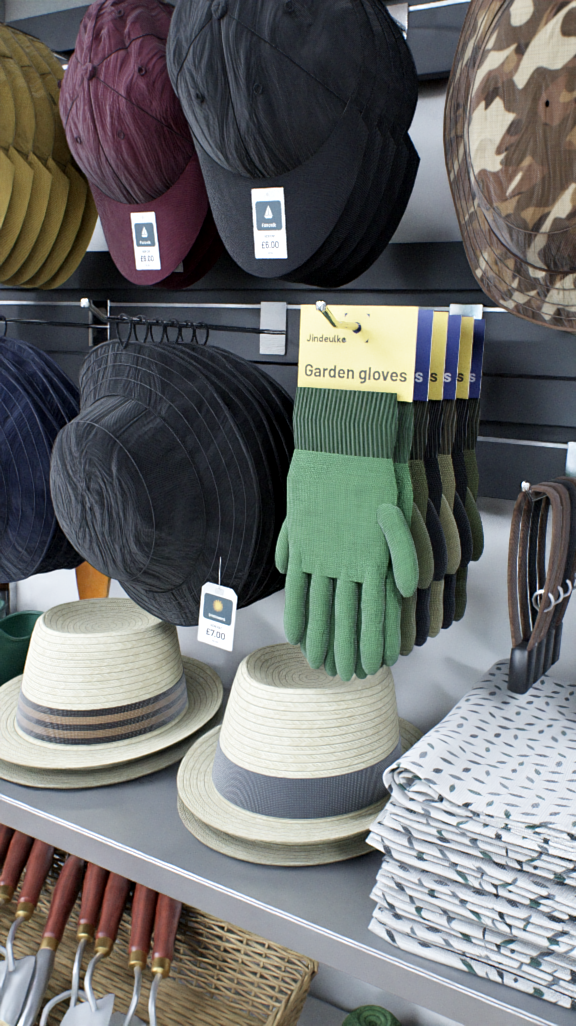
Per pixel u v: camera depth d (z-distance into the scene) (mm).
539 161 580
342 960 662
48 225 965
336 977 1121
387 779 641
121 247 908
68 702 890
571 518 748
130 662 910
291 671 858
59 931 1115
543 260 642
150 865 752
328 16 640
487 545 936
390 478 672
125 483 752
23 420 917
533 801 620
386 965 643
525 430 882
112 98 800
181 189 851
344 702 779
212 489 789
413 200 924
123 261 913
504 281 692
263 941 1079
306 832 755
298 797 766
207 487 786
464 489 787
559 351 838
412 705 1010
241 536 820
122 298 1121
